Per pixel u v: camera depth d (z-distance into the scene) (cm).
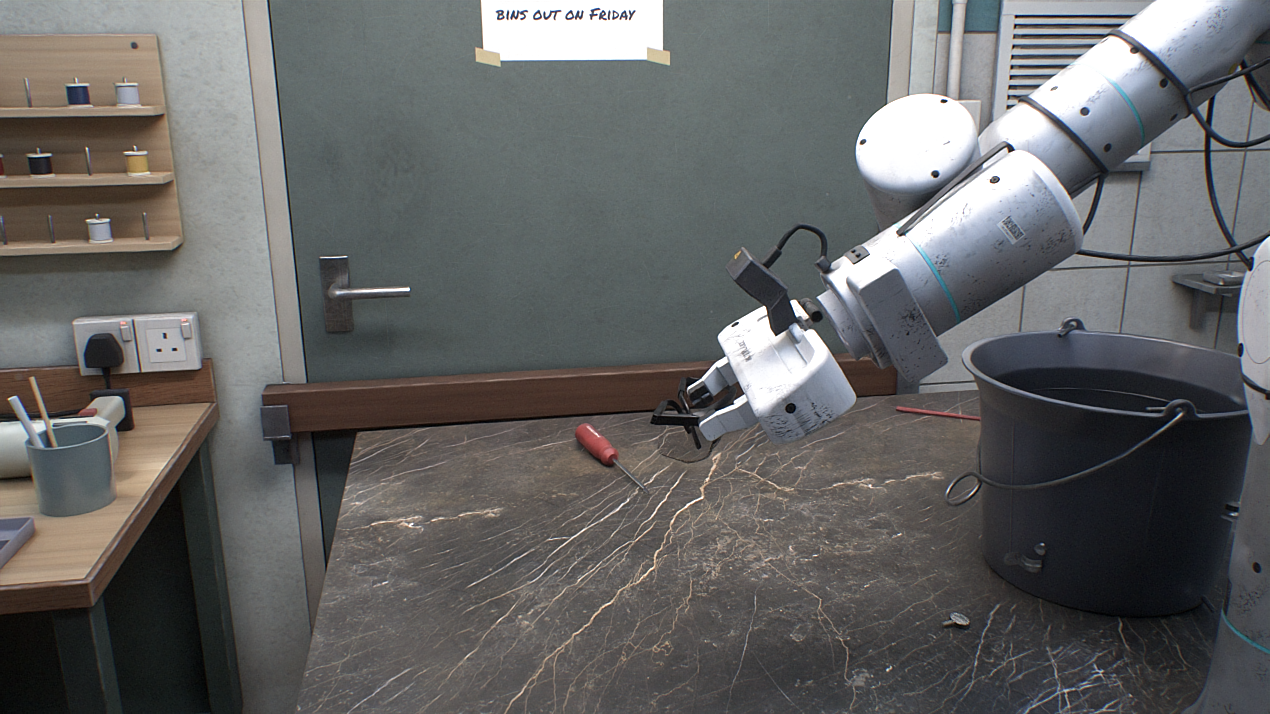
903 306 78.5
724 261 170.3
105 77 145.7
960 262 79.5
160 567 165.1
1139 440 95.3
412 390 161.9
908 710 88.1
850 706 88.7
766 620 102.5
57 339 155.2
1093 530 100.3
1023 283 82.2
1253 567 75.4
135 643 167.9
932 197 84.7
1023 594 107.1
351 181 156.5
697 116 162.9
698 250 169.0
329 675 93.8
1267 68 96.1
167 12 145.5
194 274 156.0
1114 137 92.1
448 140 157.3
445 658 96.4
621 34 157.3
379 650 97.8
